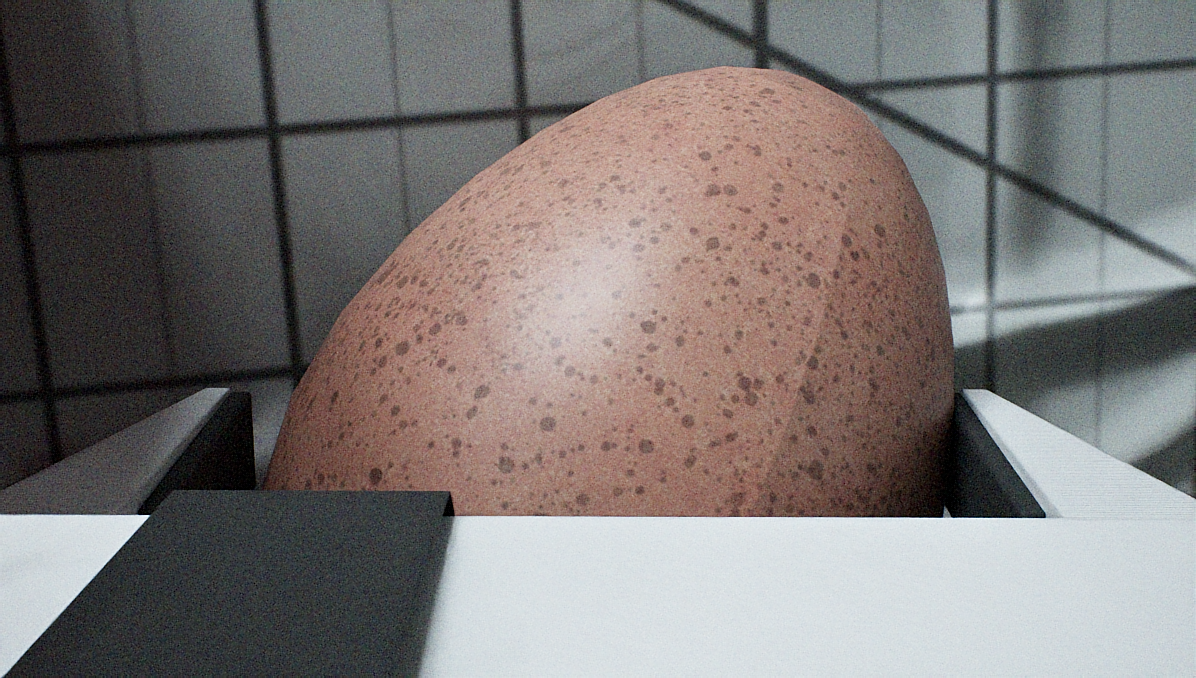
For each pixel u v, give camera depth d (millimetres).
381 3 174
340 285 180
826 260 138
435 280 142
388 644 54
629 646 58
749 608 61
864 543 67
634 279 135
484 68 177
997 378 195
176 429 145
